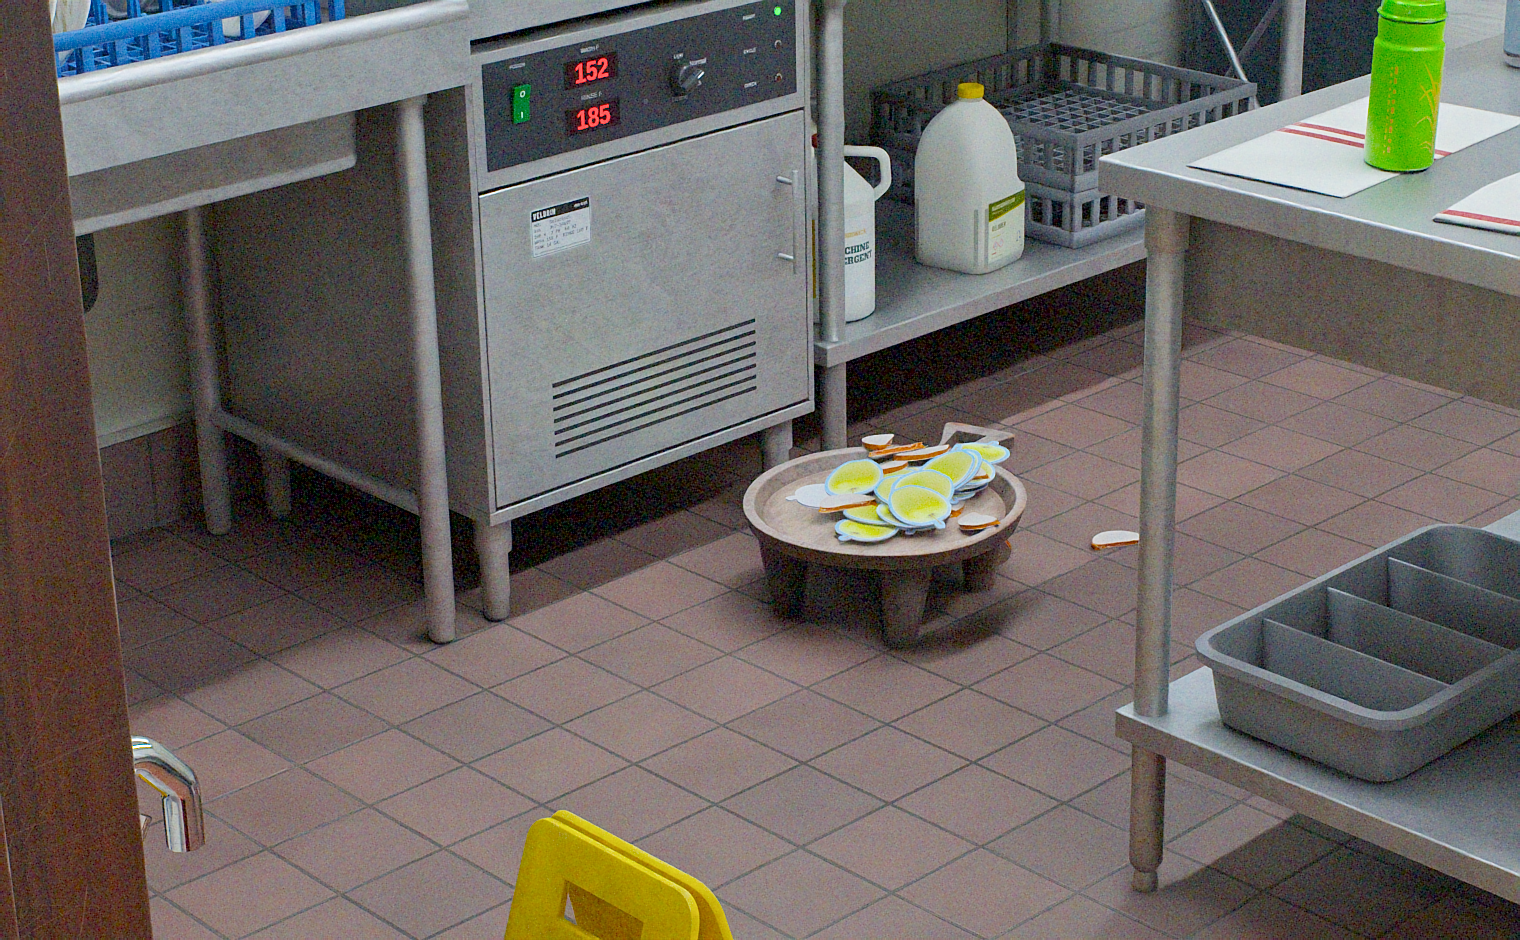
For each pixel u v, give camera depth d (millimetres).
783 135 4304
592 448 4197
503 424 4065
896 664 4044
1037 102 5451
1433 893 3427
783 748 3813
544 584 4329
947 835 3585
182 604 4291
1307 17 5658
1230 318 3170
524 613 4233
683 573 4356
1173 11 6024
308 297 4292
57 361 1065
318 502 4654
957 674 4010
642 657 4084
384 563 4417
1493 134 3181
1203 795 3666
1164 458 3234
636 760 3791
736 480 4702
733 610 4226
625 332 4183
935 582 4304
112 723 1124
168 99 3498
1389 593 3547
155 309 4468
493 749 3830
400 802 3697
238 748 3849
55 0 3547
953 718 3884
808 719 3891
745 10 4181
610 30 4015
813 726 3871
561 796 3703
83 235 3971
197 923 3426
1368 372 5112
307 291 4290
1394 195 2975
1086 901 3428
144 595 4325
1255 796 3661
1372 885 3447
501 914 3430
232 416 4421
